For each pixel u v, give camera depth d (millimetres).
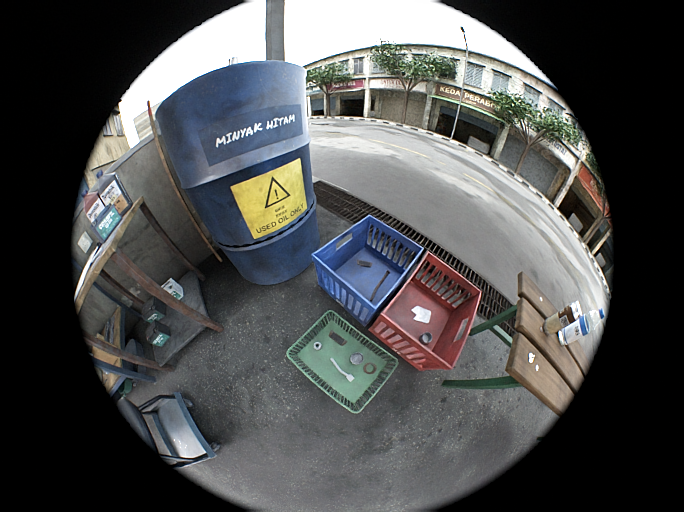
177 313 492
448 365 333
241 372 480
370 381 496
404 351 567
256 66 149
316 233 838
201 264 834
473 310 450
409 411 397
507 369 155
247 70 146
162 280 612
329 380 500
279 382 480
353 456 274
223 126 223
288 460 239
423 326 632
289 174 456
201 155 248
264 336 602
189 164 252
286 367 526
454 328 509
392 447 291
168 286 477
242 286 755
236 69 128
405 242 679
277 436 316
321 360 553
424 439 292
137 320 444
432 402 407
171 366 373
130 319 382
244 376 471
